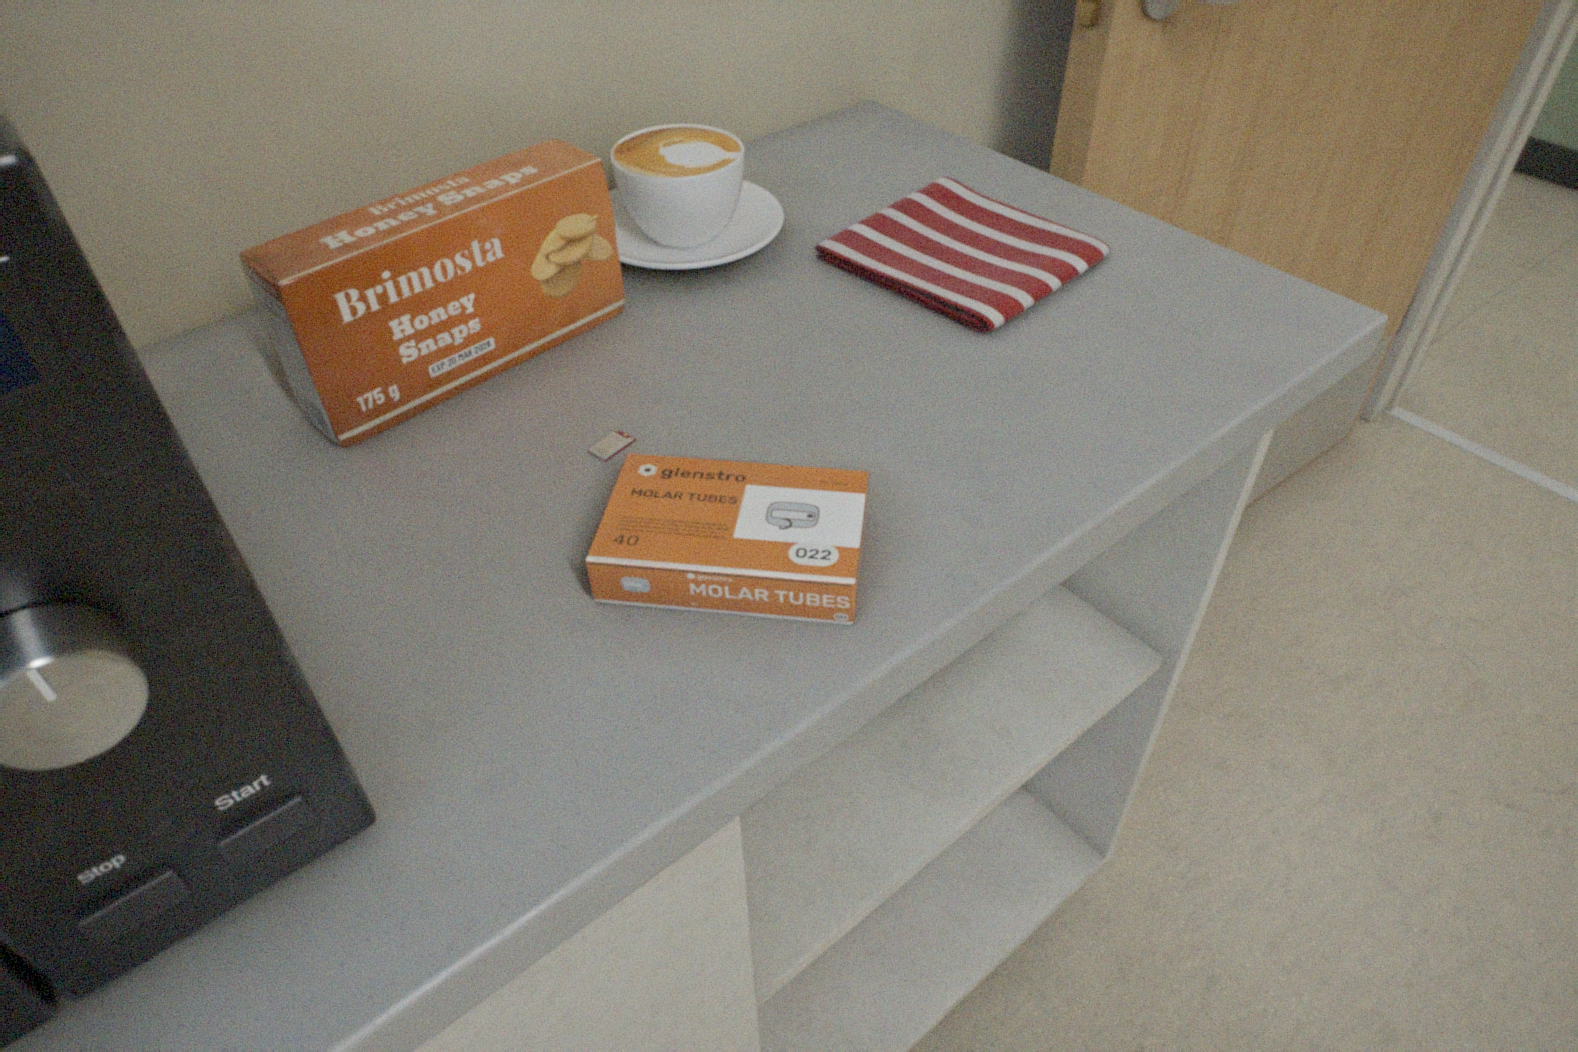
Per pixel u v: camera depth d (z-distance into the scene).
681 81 0.859
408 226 0.578
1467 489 1.933
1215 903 1.337
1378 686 1.594
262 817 0.362
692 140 0.764
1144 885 1.356
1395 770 1.483
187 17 0.615
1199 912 1.328
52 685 0.267
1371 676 1.609
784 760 0.463
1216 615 1.705
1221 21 1.037
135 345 0.691
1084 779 1.195
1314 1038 1.213
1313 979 1.264
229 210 0.685
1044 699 0.963
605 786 0.436
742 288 0.739
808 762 0.480
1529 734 1.527
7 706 0.262
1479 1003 1.242
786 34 0.903
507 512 0.564
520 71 0.765
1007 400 0.637
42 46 0.579
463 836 0.420
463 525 0.557
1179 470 0.596
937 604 0.512
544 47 0.768
